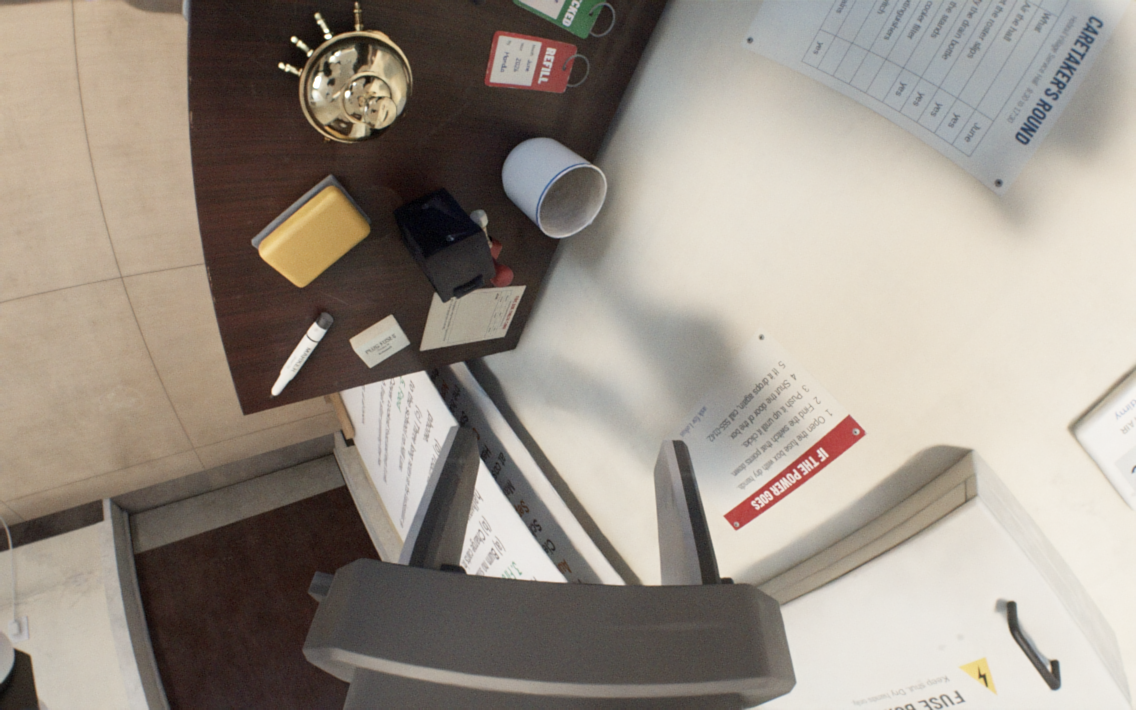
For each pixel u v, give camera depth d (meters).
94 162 0.525
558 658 0.071
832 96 0.294
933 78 0.228
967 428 0.272
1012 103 0.191
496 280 0.460
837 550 0.356
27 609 0.644
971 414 0.269
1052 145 0.179
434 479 0.121
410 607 0.077
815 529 0.397
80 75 0.404
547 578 0.595
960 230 0.250
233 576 1.231
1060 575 0.187
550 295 0.635
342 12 0.219
